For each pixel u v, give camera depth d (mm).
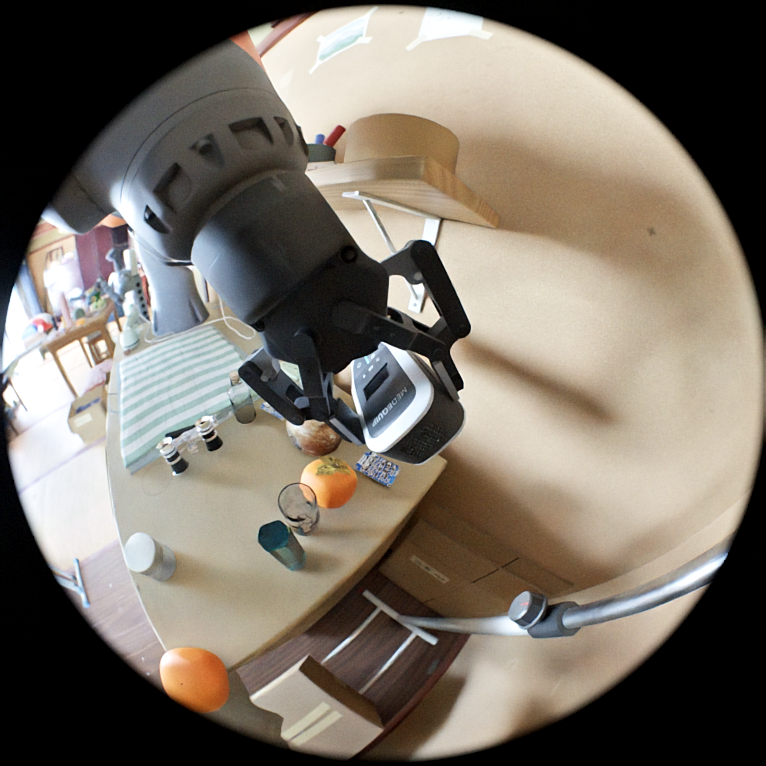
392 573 736
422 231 282
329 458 294
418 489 332
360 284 108
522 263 224
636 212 111
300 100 257
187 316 607
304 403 161
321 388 136
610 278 164
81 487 569
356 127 114
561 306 215
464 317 120
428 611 665
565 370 238
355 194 156
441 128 108
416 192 132
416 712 264
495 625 179
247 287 81
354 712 198
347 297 112
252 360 135
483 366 312
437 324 137
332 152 241
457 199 131
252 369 132
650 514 184
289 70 213
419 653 512
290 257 78
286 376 160
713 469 102
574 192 146
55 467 517
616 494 225
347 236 95
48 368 1049
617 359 188
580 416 241
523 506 350
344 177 124
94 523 488
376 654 502
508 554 403
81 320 748
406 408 143
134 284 1275
